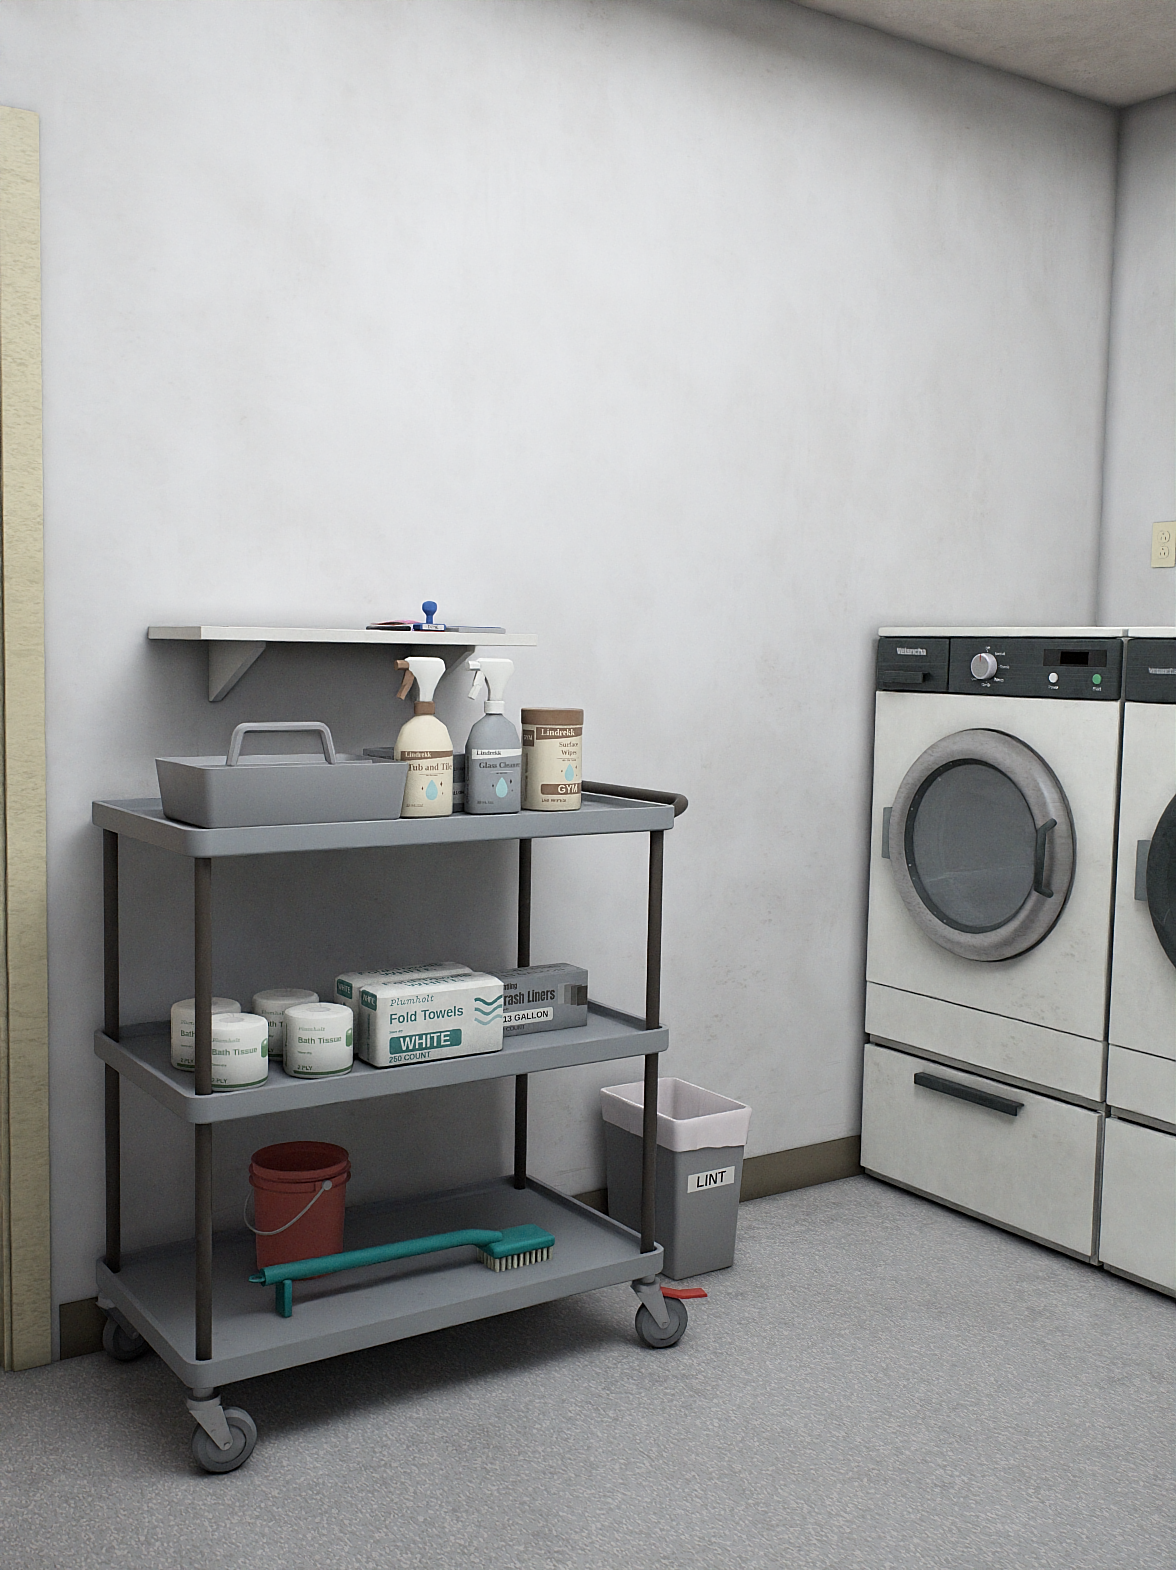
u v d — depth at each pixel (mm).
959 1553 2245
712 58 3356
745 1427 2598
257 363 2850
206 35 2749
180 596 2806
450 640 2823
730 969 3594
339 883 3027
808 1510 2350
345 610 2987
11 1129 2706
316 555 2945
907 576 3804
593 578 3296
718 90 3372
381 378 2989
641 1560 2212
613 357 3278
